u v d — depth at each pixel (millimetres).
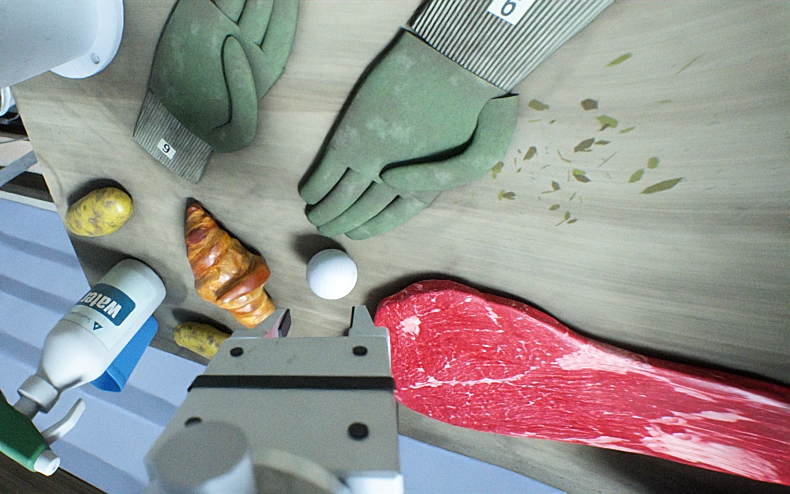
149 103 336
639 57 213
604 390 318
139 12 297
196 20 275
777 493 347
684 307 278
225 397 153
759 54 210
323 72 274
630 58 214
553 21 207
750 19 205
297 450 121
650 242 259
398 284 357
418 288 337
